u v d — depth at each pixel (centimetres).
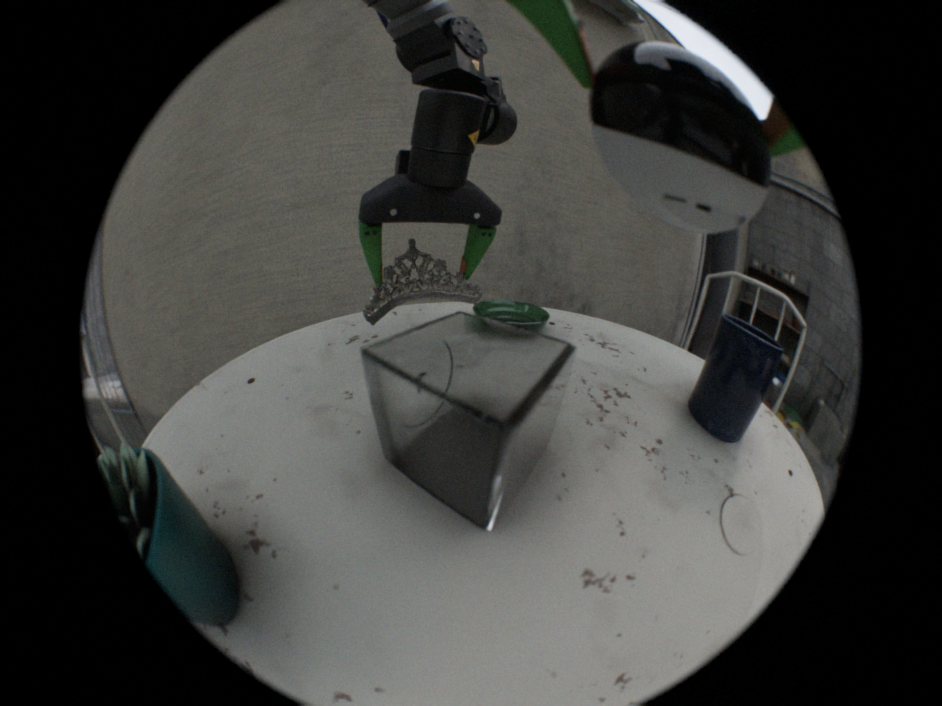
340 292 52.6
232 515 7.1
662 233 79.0
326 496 10.8
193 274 32.7
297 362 23.7
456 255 58.5
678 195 6.0
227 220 32.9
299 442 14.0
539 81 40.4
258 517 8.0
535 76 39.2
